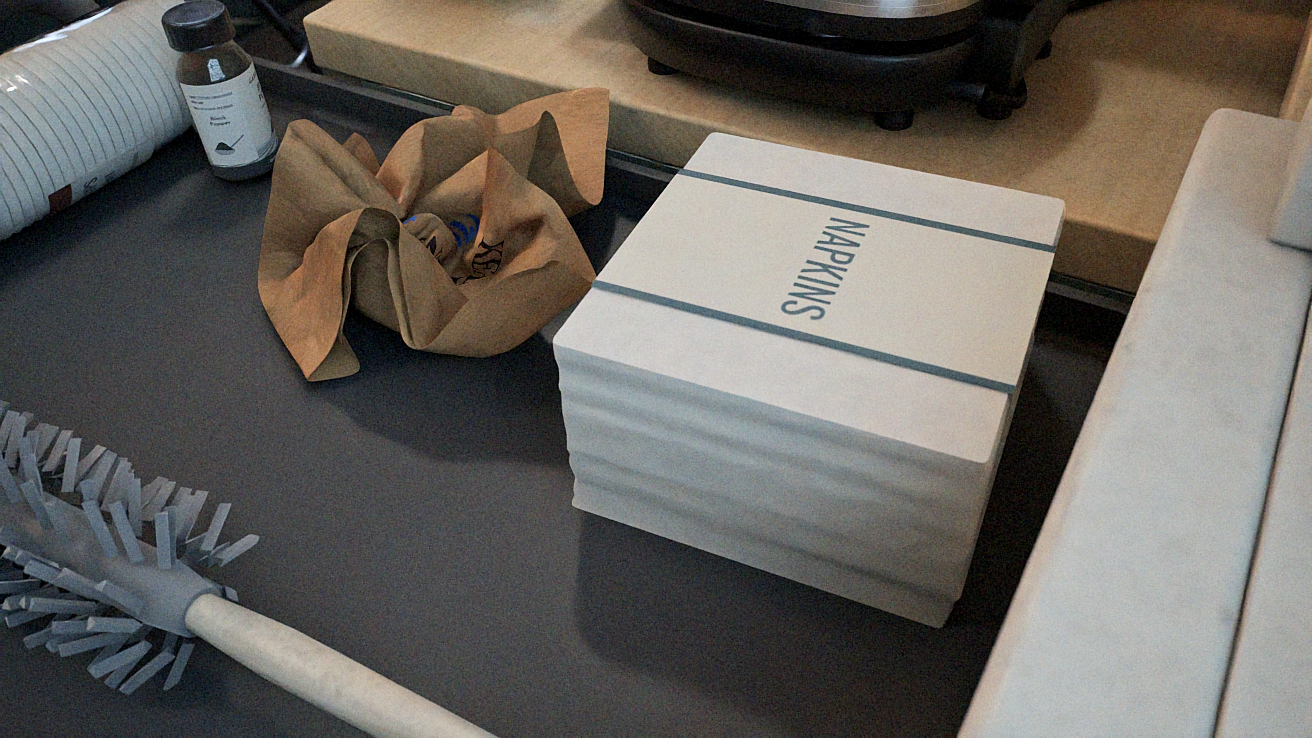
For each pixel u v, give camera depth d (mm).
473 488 479
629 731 390
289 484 486
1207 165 356
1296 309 302
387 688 362
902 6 534
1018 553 440
